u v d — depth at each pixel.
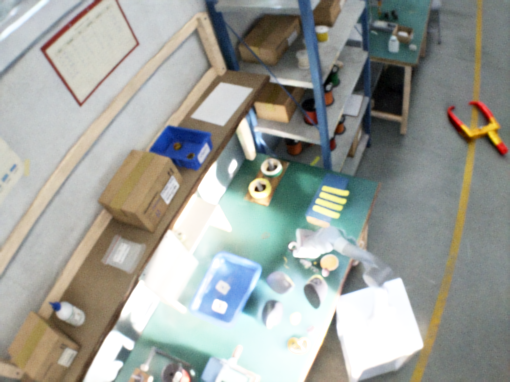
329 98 1.885
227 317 1.558
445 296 2.065
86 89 1.039
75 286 1.120
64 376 0.942
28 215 0.935
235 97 1.447
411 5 2.613
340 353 2.048
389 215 2.476
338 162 2.174
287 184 1.881
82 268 1.154
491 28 3.404
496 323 1.871
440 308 2.034
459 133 2.714
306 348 1.399
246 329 1.512
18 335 0.923
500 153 2.514
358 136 2.619
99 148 1.159
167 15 1.240
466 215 2.321
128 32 1.109
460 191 2.434
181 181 1.243
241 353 1.457
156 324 1.610
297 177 1.891
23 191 0.936
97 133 1.093
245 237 1.765
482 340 1.844
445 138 2.719
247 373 1.244
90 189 1.170
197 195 1.752
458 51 3.278
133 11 1.097
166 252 1.181
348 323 1.474
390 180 2.629
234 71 1.554
